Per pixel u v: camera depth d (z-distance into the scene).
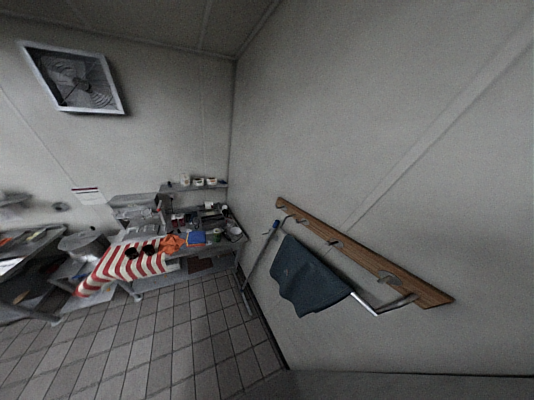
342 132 0.402
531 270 0.199
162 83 0.917
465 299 0.253
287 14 0.517
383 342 0.383
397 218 0.321
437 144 0.257
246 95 0.893
